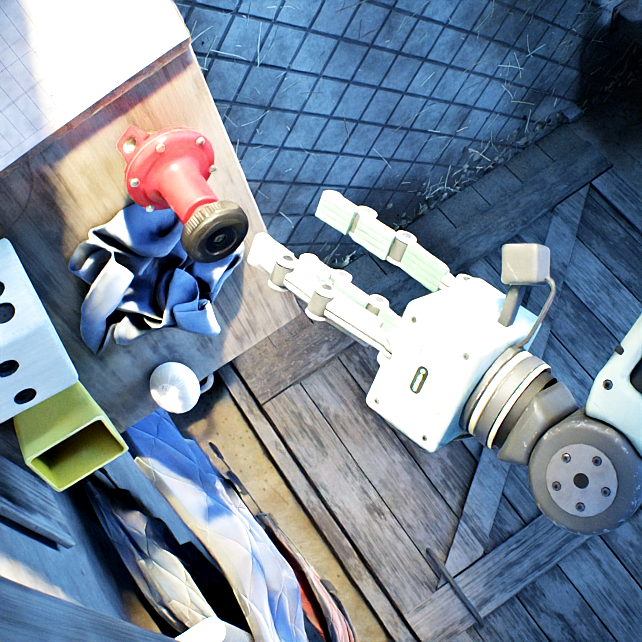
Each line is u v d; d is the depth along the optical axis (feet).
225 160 2.485
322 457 7.889
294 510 7.937
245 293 3.061
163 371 3.029
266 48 6.087
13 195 2.120
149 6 1.915
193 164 2.150
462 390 1.589
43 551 2.928
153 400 3.242
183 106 2.233
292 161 7.218
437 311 1.617
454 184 9.009
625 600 6.852
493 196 8.970
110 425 2.673
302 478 7.770
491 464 7.569
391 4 6.456
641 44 8.246
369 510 7.574
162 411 3.942
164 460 3.624
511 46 7.738
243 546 3.493
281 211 7.653
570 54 8.398
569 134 9.171
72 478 2.760
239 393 8.287
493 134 8.708
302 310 8.747
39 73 1.878
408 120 7.698
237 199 2.648
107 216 2.376
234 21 5.730
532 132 9.115
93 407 2.584
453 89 7.739
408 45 6.932
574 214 8.613
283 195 7.497
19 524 2.868
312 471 7.842
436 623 6.999
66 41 1.857
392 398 1.690
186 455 3.768
